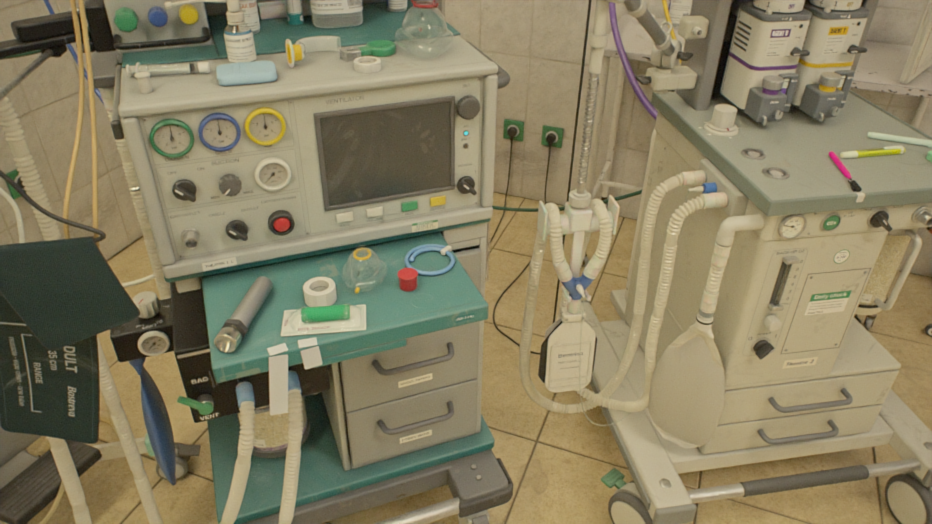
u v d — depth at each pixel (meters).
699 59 1.498
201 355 1.189
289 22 1.234
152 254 1.463
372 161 1.112
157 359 2.128
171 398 1.996
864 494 1.762
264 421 1.401
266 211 1.092
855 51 1.411
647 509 1.508
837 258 1.320
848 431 1.626
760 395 1.499
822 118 1.433
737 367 1.440
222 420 1.601
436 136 1.130
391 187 1.149
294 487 1.263
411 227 1.192
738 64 1.470
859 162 1.334
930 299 2.437
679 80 1.509
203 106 0.963
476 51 1.145
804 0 1.381
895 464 1.590
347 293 1.095
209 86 0.995
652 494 1.498
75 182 2.358
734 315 1.388
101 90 1.267
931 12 1.796
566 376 1.555
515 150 2.886
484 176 1.193
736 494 1.526
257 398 1.282
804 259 1.307
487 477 1.512
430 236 1.235
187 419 1.932
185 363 1.186
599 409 1.985
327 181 1.102
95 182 0.915
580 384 1.573
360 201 1.140
